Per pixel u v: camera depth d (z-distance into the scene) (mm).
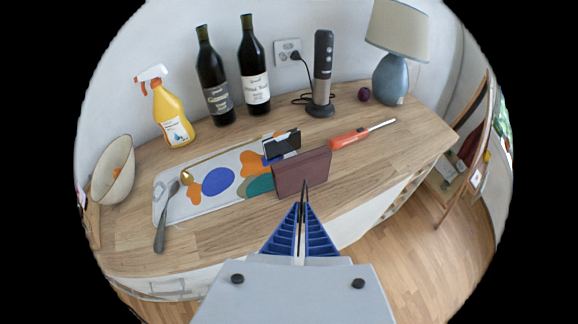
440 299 645
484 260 627
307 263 90
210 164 414
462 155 1147
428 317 573
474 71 770
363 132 447
